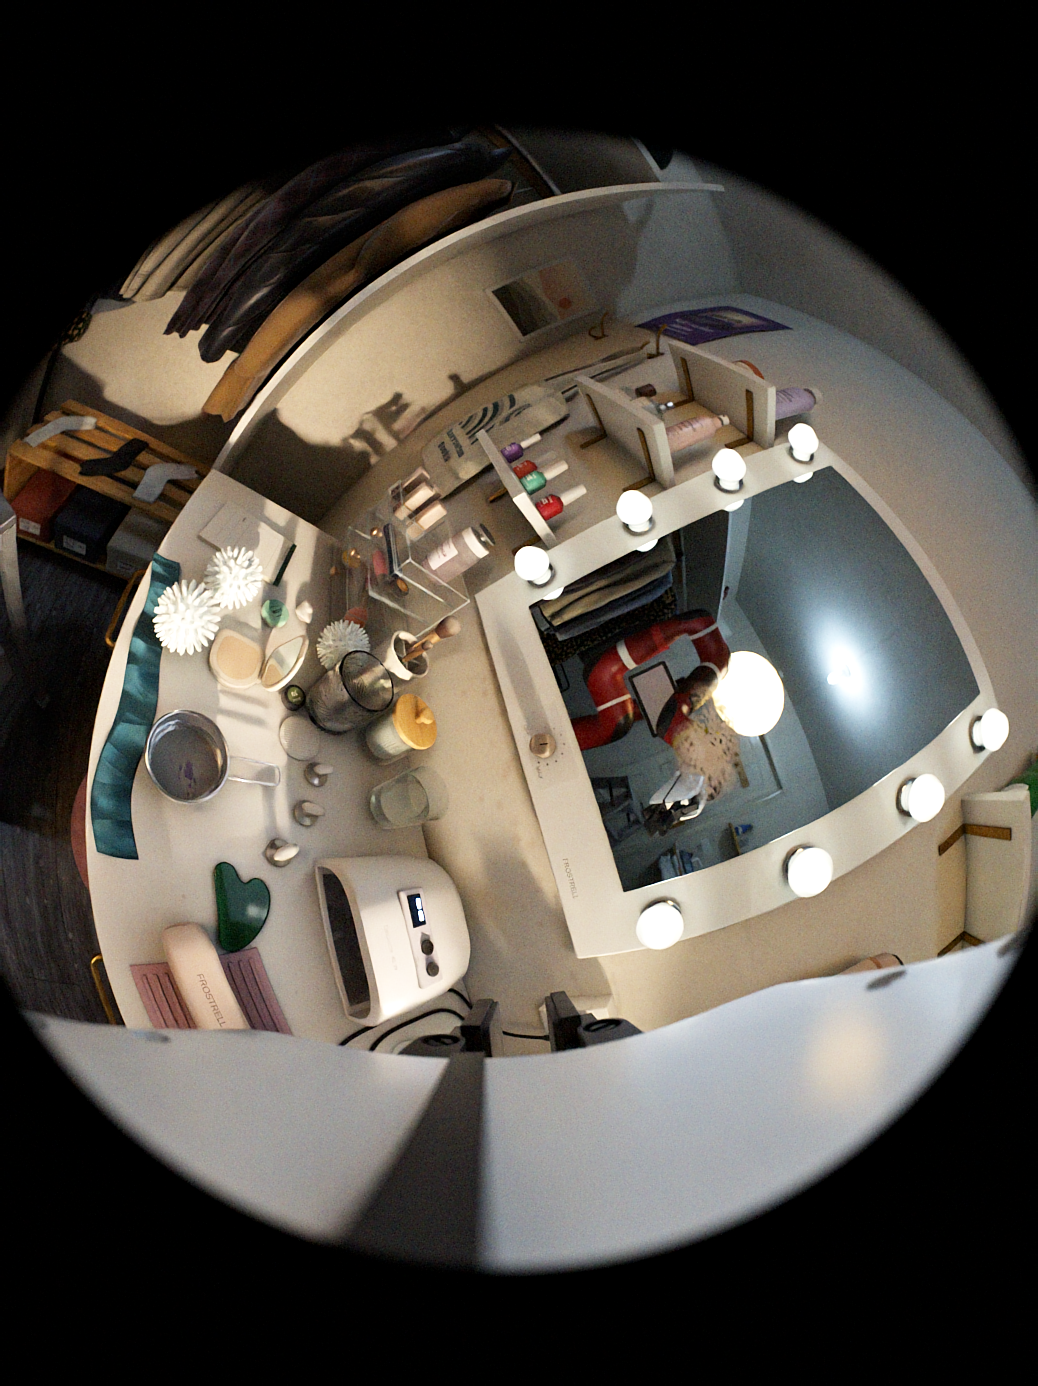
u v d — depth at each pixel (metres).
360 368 0.620
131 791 0.152
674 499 0.338
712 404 0.344
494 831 0.420
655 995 0.258
